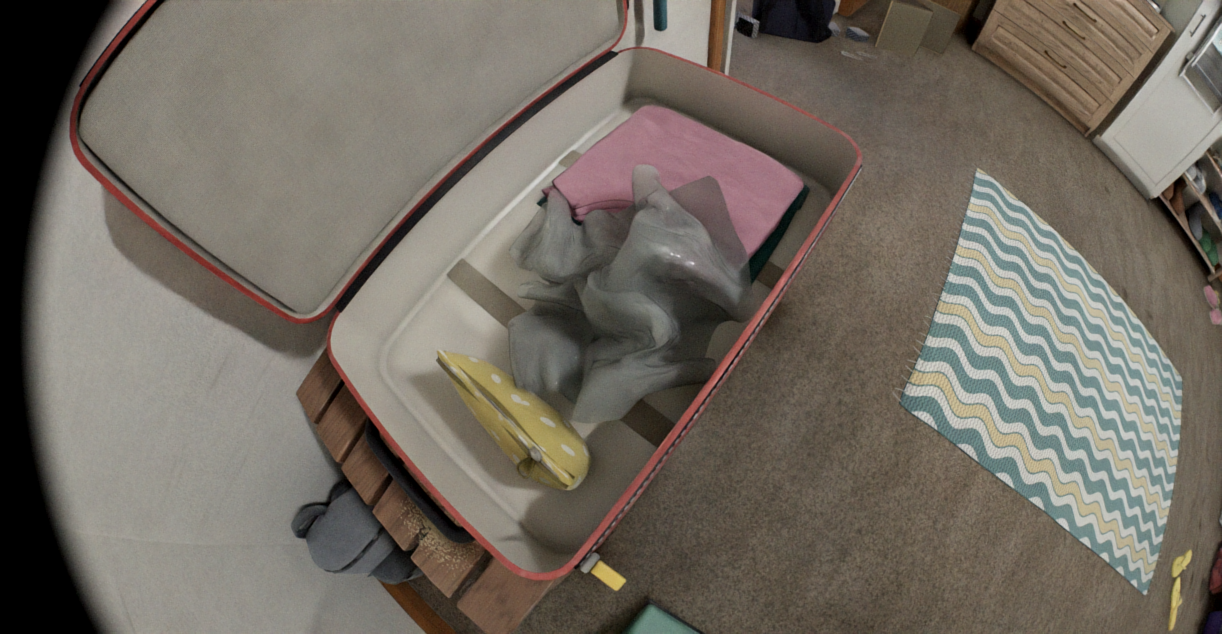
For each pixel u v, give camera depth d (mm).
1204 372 824
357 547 477
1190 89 560
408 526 358
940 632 654
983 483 779
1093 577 631
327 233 287
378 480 374
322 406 404
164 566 185
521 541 308
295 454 460
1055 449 789
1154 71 700
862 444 830
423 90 293
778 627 694
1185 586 487
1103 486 729
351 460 381
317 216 269
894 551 740
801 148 453
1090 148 1282
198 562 256
